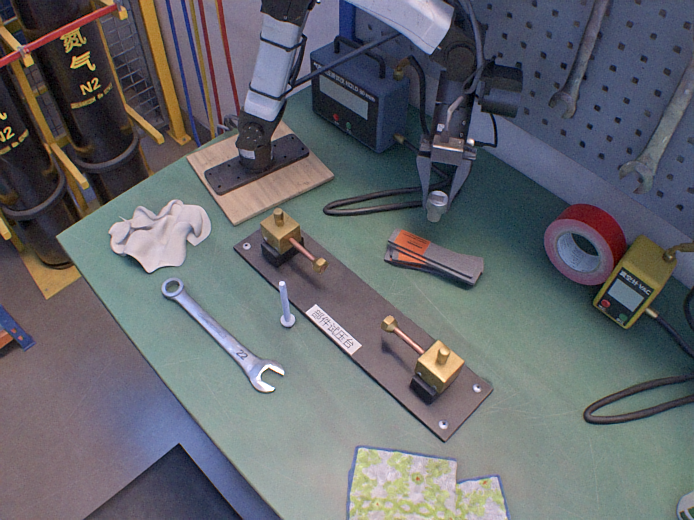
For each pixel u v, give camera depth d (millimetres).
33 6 1208
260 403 735
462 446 701
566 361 777
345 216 943
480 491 660
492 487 663
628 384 752
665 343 793
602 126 785
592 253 901
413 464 679
